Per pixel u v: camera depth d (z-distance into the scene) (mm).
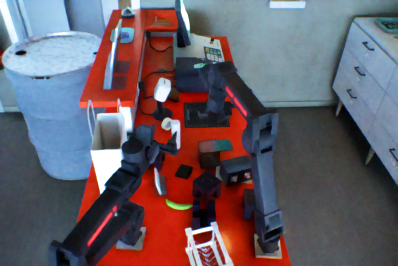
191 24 2771
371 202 2445
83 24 3964
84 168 2503
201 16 2735
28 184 2498
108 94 1469
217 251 1112
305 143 2921
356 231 2256
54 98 2107
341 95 2938
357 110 2682
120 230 992
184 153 1469
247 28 2821
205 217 1186
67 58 2216
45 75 1998
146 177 1358
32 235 2175
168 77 1946
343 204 2426
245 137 978
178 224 1192
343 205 2419
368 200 2459
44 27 3136
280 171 2659
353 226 2285
